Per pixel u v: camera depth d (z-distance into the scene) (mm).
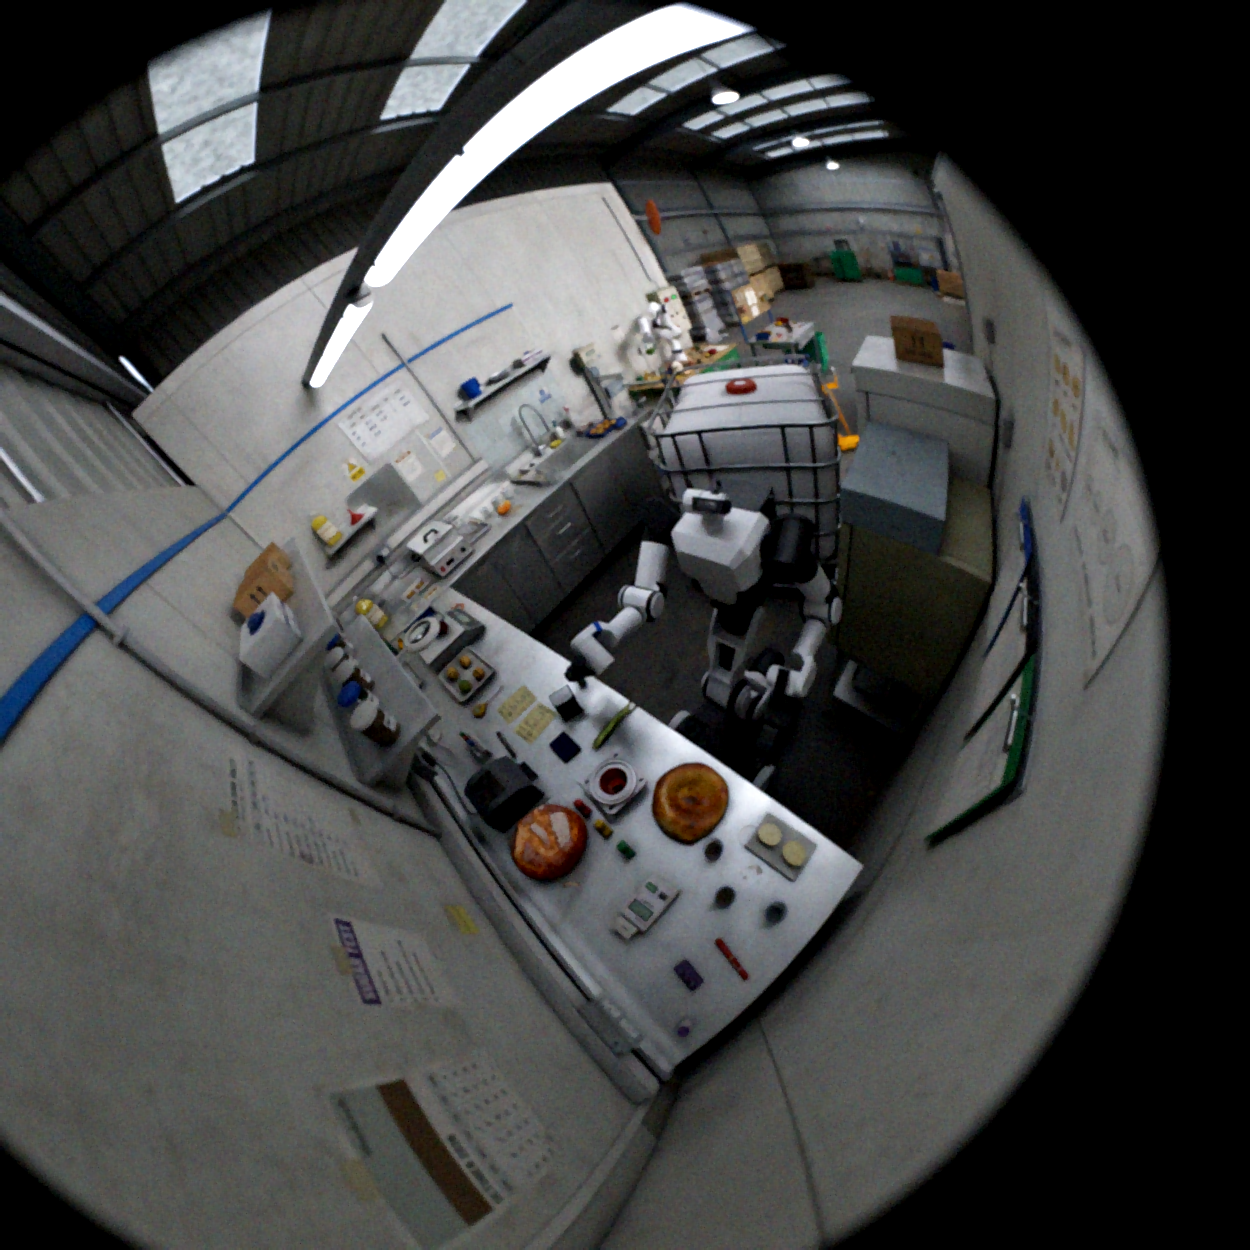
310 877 466
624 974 749
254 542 2272
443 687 1811
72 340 1163
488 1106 261
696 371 2062
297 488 2265
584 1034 511
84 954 128
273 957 296
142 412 1495
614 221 2113
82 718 294
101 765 284
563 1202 124
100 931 157
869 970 269
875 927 362
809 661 826
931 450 569
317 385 1851
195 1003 179
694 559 967
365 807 808
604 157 3598
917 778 662
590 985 715
